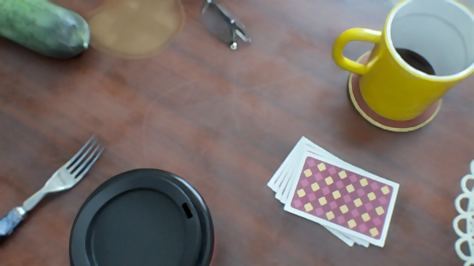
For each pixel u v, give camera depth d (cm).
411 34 41.7
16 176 42.0
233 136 43.3
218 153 42.7
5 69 45.9
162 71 45.8
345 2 48.6
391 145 42.9
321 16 48.0
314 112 44.2
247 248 39.7
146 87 45.2
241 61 46.1
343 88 45.0
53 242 39.9
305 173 41.5
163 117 44.0
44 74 45.7
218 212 40.8
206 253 25.9
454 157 42.5
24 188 41.6
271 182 41.6
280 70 45.8
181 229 26.2
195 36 47.2
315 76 45.5
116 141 43.2
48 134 43.5
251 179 41.8
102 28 47.5
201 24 47.7
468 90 44.9
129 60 46.2
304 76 45.5
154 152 42.8
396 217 40.6
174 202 26.7
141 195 26.9
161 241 26.0
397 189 41.0
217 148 42.9
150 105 44.5
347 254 39.5
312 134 43.4
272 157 42.6
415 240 39.9
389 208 40.4
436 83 34.4
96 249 25.8
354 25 47.6
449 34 39.0
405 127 43.6
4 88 45.2
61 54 43.4
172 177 27.5
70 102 44.6
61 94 44.9
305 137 43.3
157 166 42.3
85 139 43.3
